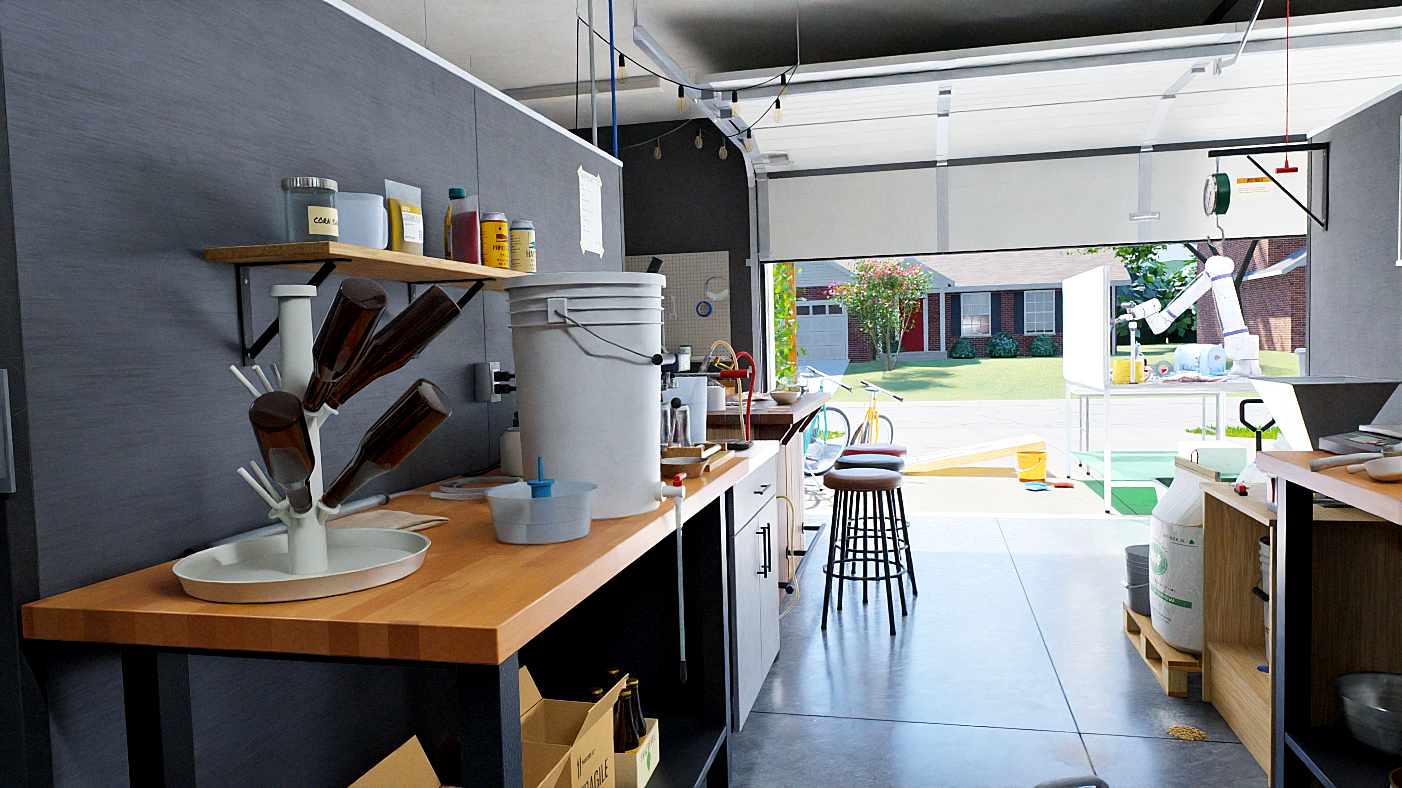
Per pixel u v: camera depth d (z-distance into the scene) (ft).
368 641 3.642
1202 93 17.195
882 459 14.393
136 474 4.681
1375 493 5.807
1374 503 5.822
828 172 21.011
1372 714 7.089
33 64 4.170
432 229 7.530
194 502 5.048
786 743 9.304
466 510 6.090
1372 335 10.090
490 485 7.179
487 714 3.909
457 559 4.670
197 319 5.088
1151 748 8.957
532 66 17.278
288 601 3.965
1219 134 18.542
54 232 4.259
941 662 11.487
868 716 9.910
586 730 5.926
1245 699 8.911
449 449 7.747
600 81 18.310
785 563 14.661
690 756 7.582
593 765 6.093
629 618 8.958
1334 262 11.000
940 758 8.875
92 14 4.470
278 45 5.759
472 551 4.845
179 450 4.952
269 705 5.598
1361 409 8.572
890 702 10.273
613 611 8.991
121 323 4.607
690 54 16.835
